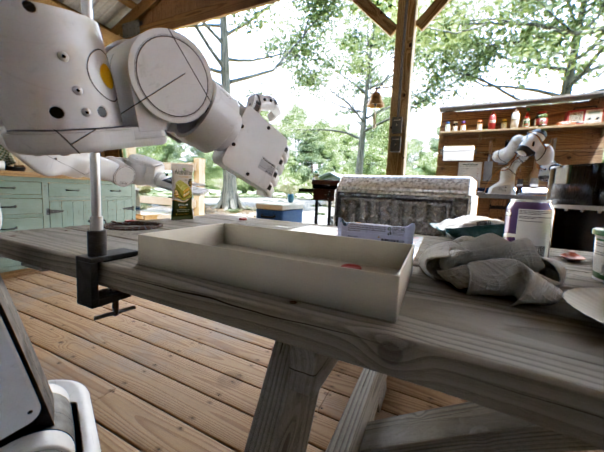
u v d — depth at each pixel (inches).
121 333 66.62
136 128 9.95
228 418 43.70
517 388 8.50
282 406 14.36
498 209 96.73
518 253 14.52
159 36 9.68
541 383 8.25
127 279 16.36
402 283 12.17
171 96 10.38
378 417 45.21
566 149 106.33
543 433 18.65
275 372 15.19
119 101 10.65
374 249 18.83
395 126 91.93
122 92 10.18
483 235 16.82
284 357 15.37
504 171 100.12
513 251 14.56
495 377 8.72
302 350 13.89
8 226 97.75
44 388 21.31
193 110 11.06
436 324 11.12
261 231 22.44
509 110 112.67
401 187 62.62
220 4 123.50
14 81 7.90
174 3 136.98
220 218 43.29
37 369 21.17
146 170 41.16
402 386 52.67
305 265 12.52
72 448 20.48
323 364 14.64
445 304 13.19
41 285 94.60
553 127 103.21
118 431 40.98
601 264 18.07
